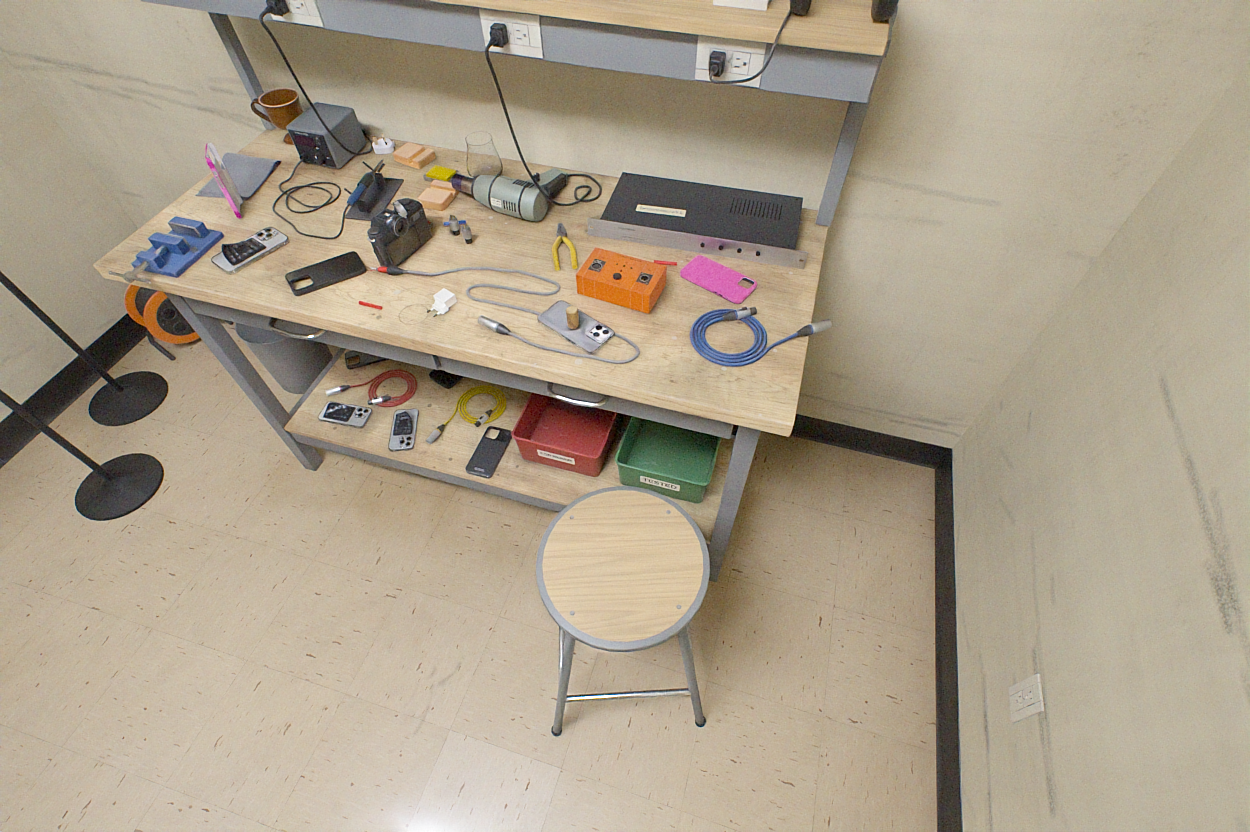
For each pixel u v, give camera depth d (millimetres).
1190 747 830
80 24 1675
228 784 1509
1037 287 1456
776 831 1446
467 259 1335
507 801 1483
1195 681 845
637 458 1775
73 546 1889
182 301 1446
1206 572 869
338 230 1397
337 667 1670
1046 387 1447
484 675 1656
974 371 1699
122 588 1808
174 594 1796
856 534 1902
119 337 2338
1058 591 1206
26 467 2062
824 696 1622
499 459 1767
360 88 1570
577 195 1478
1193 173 1109
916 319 1622
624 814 1466
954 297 1539
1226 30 1021
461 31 1142
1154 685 914
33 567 1850
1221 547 854
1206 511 894
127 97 1827
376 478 2030
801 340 1185
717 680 1646
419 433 1836
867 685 1638
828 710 1602
